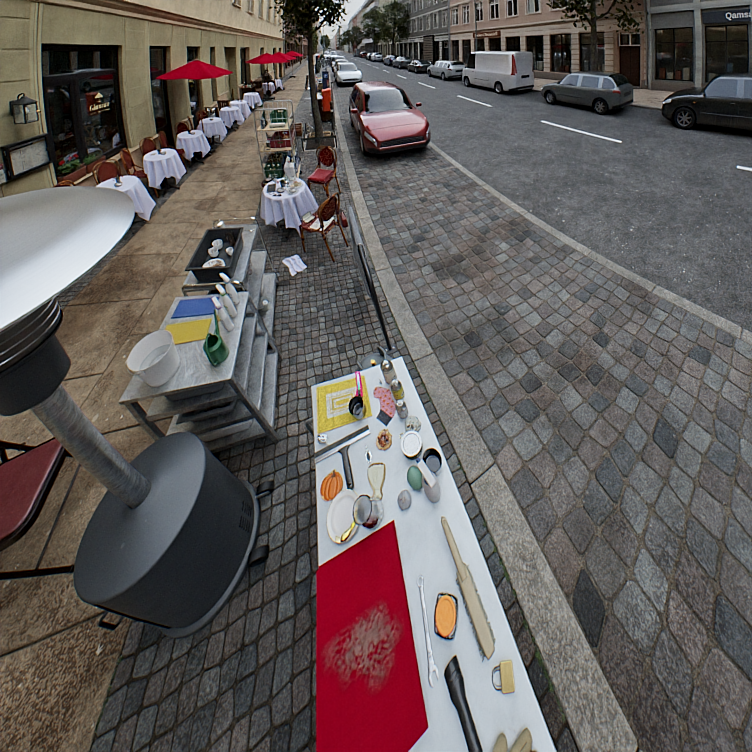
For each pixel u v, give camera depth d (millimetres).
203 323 654
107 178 1627
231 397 432
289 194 2604
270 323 1153
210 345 544
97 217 276
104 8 1978
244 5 10046
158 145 3145
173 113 3989
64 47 1350
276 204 2435
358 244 1635
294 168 3807
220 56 7194
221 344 556
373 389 601
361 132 5549
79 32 1548
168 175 2509
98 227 259
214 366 476
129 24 2602
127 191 1561
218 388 442
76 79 1510
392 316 1641
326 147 3956
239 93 8973
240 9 9488
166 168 2514
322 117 8109
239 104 7001
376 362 923
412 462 321
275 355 914
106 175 1628
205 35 5993
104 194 358
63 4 1282
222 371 470
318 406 468
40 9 1005
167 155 2671
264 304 1286
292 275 1911
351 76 16291
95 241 229
